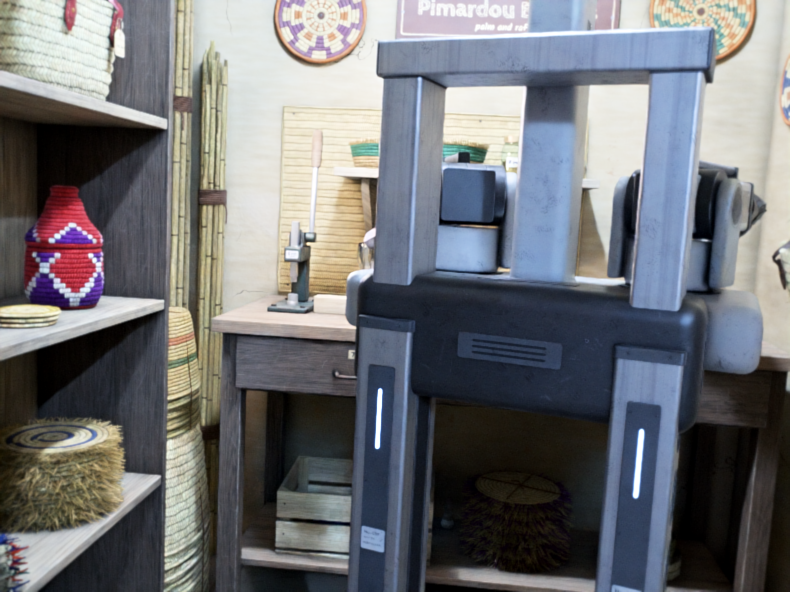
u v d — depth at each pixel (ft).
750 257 7.173
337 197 7.484
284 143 7.478
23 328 4.047
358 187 7.453
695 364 3.035
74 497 4.636
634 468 3.092
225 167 7.342
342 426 7.754
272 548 6.626
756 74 6.991
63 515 4.645
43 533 4.541
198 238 7.689
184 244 7.451
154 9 5.212
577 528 7.625
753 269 7.182
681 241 3.000
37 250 4.640
